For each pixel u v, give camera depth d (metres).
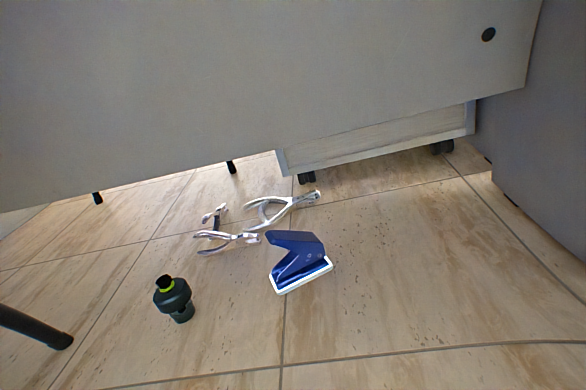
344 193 0.724
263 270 0.580
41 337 0.525
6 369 0.560
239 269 0.601
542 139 0.437
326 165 0.732
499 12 0.406
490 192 0.593
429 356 0.379
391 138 0.700
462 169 0.678
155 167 0.539
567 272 0.425
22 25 0.441
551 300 0.399
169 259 0.694
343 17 0.413
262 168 0.971
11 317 0.493
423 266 0.491
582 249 0.416
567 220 0.426
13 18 0.438
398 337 0.408
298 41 0.430
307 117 0.482
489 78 0.444
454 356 0.372
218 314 0.522
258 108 0.479
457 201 0.597
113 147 0.524
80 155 0.534
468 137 0.736
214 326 0.503
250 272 0.585
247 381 0.413
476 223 0.537
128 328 0.553
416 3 0.403
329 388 0.379
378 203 0.657
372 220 0.616
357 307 0.460
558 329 0.372
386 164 0.783
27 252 0.917
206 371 0.442
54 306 0.666
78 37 0.442
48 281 0.754
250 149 0.514
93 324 0.586
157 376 0.457
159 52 0.446
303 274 0.524
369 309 0.452
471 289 0.437
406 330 0.413
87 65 0.460
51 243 0.925
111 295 0.643
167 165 0.536
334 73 0.449
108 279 0.694
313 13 0.413
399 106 0.468
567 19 0.376
